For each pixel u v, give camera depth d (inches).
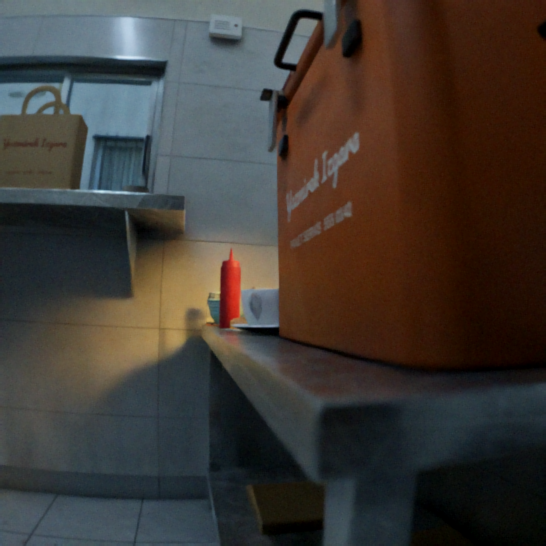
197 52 57.68
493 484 31.21
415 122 10.84
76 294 51.06
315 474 6.83
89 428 49.73
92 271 51.80
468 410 7.56
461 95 10.46
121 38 55.26
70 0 53.90
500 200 10.49
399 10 11.13
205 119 57.00
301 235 20.99
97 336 51.19
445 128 10.42
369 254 13.33
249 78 59.07
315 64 18.91
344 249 15.47
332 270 16.71
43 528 38.07
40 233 50.65
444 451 7.37
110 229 51.86
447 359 10.11
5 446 46.74
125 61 55.88
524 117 10.97
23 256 49.82
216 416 49.99
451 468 37.48
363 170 13.77
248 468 51.19
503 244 10.42
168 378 52.74
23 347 48.77
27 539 35.09
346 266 15.26
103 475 49.30
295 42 61.42
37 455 47.67
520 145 10.83
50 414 48.72
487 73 10.76
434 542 27.69
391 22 11.42
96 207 40.49
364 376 9.83
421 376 9.70
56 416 48.88
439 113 10.48
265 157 58.43
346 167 15.27
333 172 16.65
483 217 10.31
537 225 10.77
